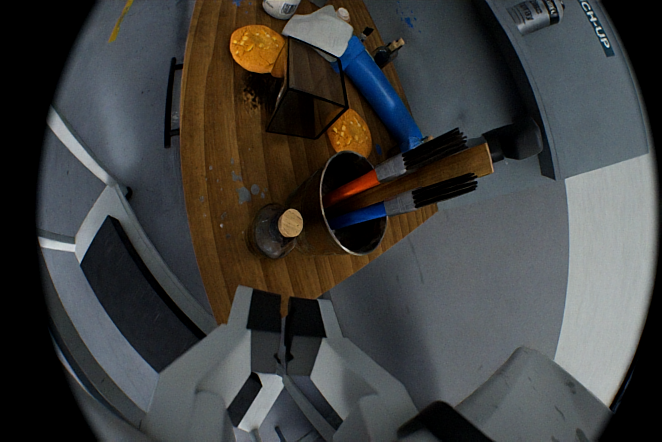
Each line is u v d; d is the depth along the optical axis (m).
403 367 0.779
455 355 0.550
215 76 0.163
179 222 0.704
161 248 0.619
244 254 0.175
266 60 0.194
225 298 0.154
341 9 0.305
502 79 0.286
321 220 0.141
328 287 0.237
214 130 0.164
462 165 0.106
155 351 0.342
